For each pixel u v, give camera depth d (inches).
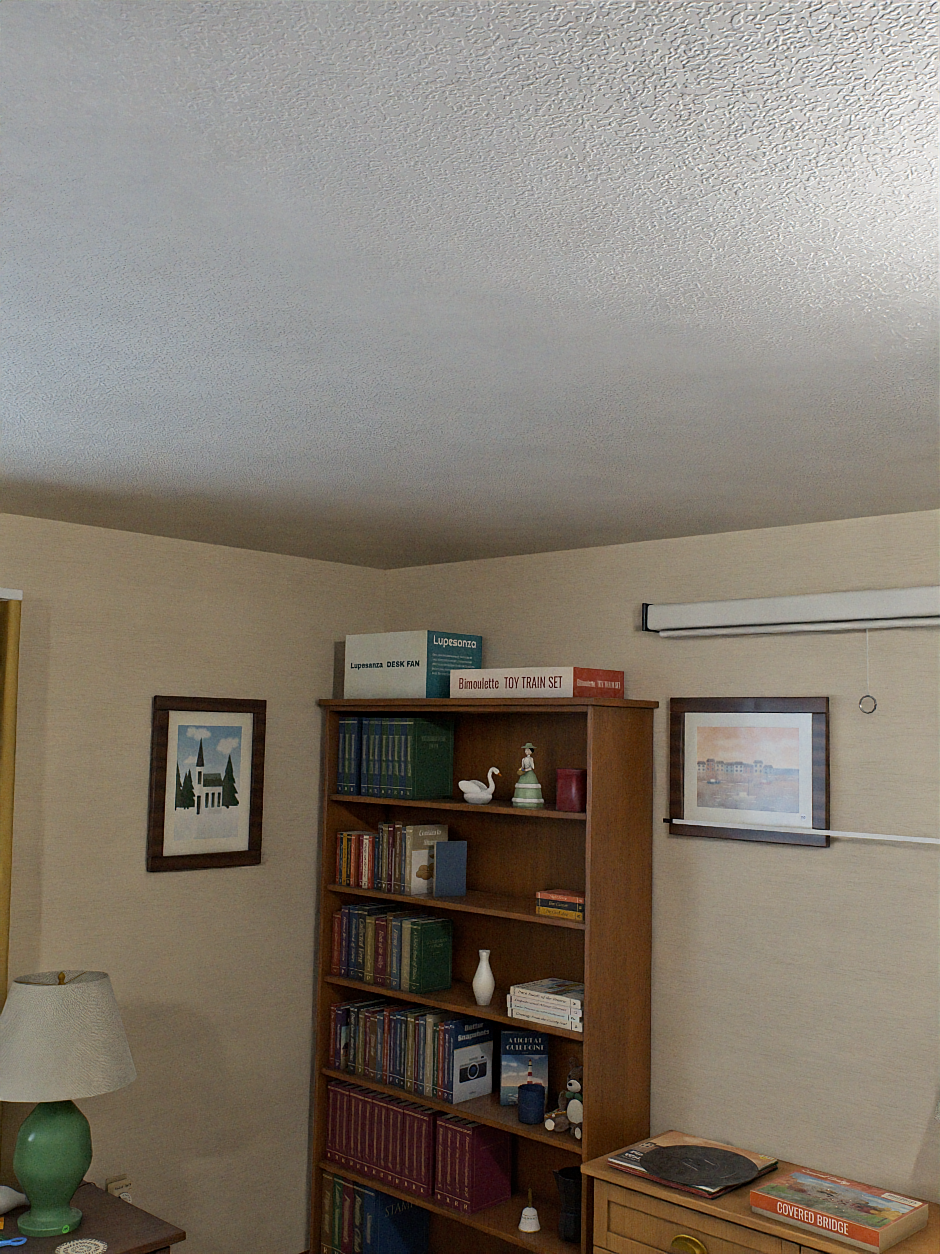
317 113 47.22
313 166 51.67
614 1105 137.06
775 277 63.06
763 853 135.32
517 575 163.02
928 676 124.28
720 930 138.23
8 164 52.06
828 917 129.59
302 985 166.26
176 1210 150.63
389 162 51.17
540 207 55.25
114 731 147.32
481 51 42.69
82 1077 117.00
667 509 128.11
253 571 163.32
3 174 53.02
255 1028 160.34
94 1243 117.07
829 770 130.05
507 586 164.08
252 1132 159.29
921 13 39.94
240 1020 158.69
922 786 123.84
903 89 44.62
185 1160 151.86
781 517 131.40
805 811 131.40
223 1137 156.03
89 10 40.72
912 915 123.52
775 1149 131.66
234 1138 157.23
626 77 44.19
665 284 64.35
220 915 157.16
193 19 41.11
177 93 45.94
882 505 123.56
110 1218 123.19
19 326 73.28
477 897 155.95
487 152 50.11
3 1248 115.65
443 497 124.03
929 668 124.28
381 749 162.59
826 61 42.88
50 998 118.54
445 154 50.36
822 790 129.66
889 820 125.90
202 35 42.05
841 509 126.15
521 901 153.07
